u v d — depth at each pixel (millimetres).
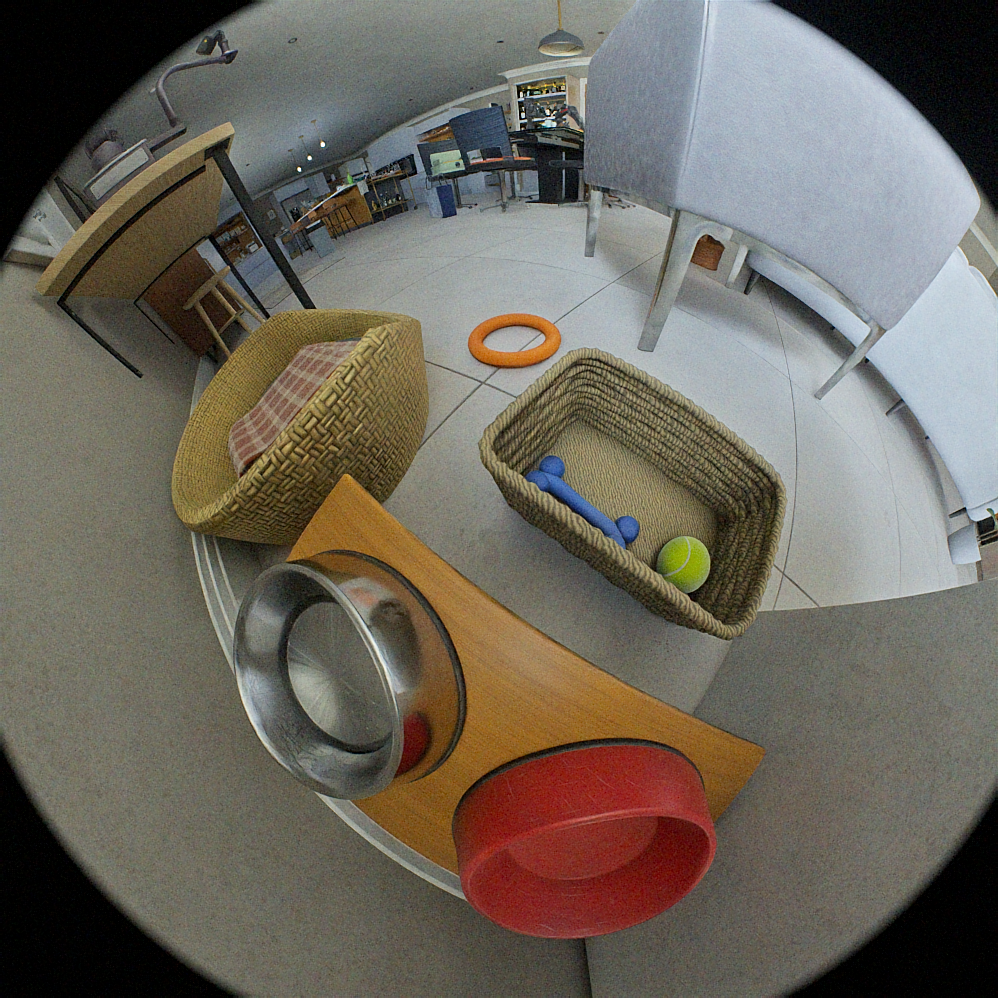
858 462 297
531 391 238
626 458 341
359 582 127
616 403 300
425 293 601
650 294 533
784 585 252
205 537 237
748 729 124
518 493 227
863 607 78
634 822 78
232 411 360
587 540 188
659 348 434
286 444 162
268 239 266
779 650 154
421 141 1897
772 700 122
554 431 330
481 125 501
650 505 315
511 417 232
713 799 76
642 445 321
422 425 375
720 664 233
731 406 373
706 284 598
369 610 114
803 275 149
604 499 323
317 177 2127
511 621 151
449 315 524
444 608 157
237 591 233
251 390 400
